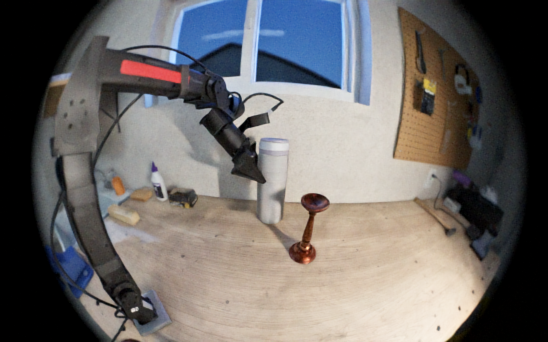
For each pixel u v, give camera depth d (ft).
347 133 1.557
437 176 1.752
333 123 1.519
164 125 1.526
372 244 1.217
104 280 0.199
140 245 0.928
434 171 1.694
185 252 1.038
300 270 1.020
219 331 0.495
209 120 0.927
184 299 0.641
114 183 1.569
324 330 0.539
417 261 0.882
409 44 0.924
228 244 1.221
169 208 1.545
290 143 1.625
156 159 1.725
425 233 1.193
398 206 1.788
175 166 1.766
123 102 1.321
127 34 0.793
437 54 0.856
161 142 1.621
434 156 1.525
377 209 1.758
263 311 0.685
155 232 1.144
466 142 1.341
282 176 1.148
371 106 1.410
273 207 1.190
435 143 1.439
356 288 0.812
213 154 1.691
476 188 0.945
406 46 0.949
